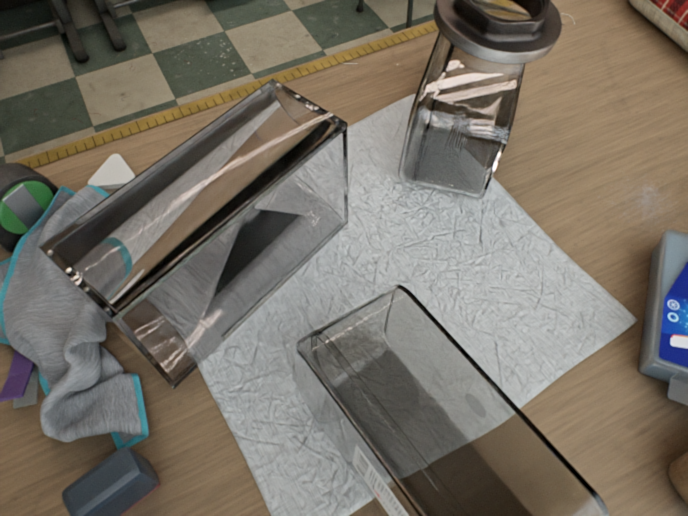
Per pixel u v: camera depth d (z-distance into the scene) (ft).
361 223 1.693
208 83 6.546
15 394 1.325
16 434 1.348
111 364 1.418
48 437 1.343
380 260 1.616
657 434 1.327
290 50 6.878
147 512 1.246
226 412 1.369
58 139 6.054
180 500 1.259
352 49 2.171
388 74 2.089
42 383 1.415
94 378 1.355
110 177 1.787
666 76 2.061
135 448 1.326
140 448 1.325
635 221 1.685
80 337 1.319
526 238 1.652
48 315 1.453
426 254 1.626
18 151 5.959
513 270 1.591
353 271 1.596
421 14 7.267
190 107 1.995
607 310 1.513
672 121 1.926
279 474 1.285
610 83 2.043
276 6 7.415
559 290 1.551
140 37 7.071
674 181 1.773
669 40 2.182
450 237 1.659
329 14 7.296
